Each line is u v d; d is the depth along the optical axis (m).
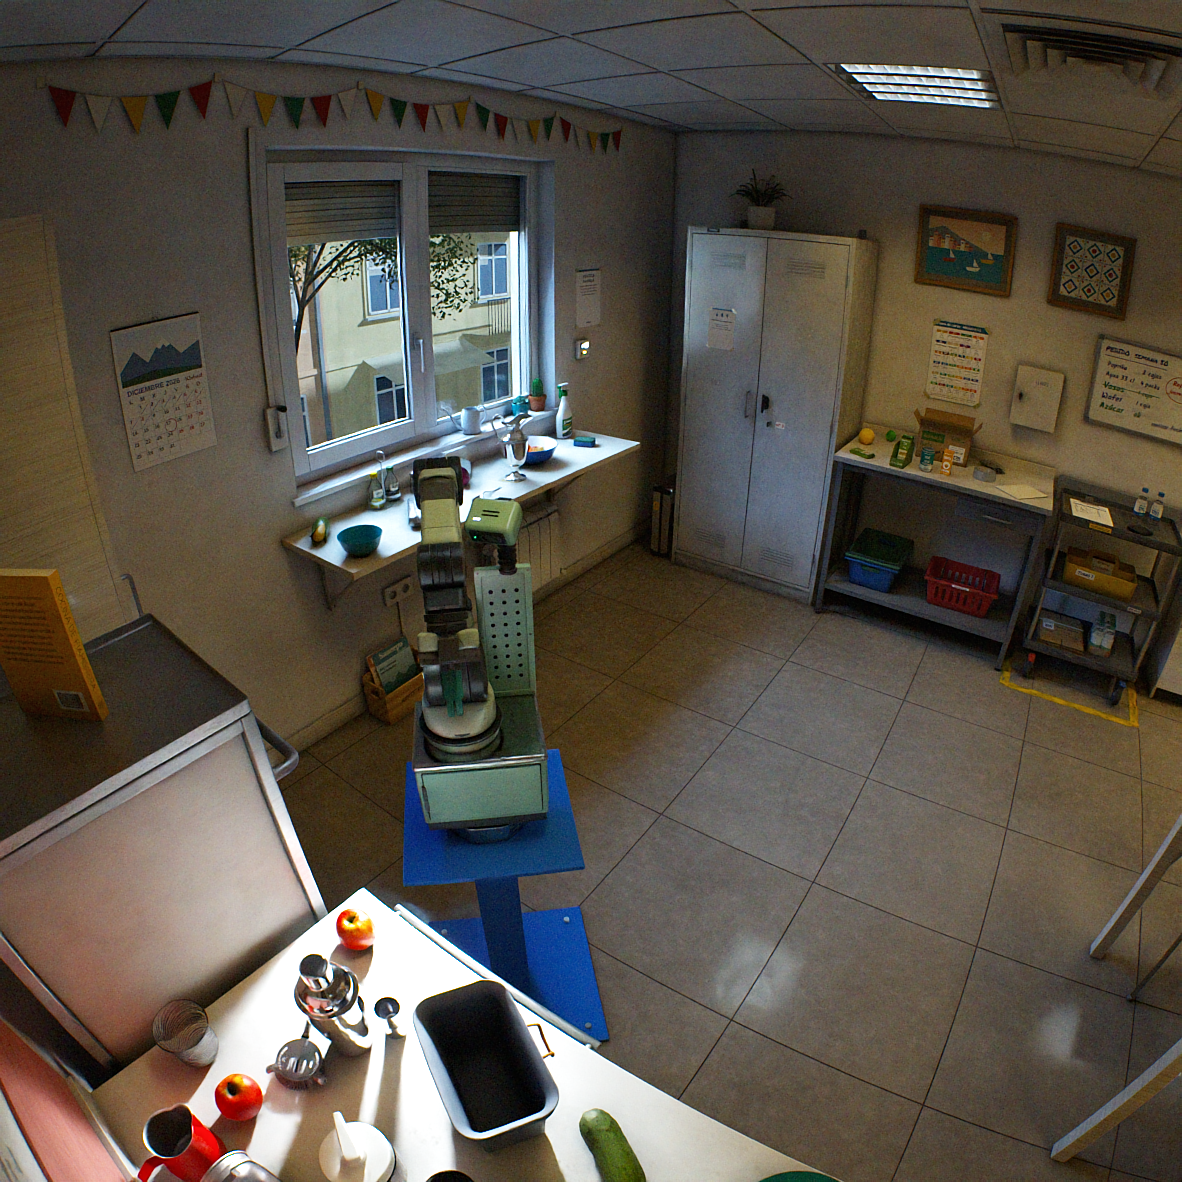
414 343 2.705
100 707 0.786
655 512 4.200
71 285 1.479
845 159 3.183
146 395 1.777
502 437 2.799
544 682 3.146
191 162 1.641
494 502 1.206
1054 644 3.041
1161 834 2.122
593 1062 0.825
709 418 3.728
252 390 2.092
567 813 1.467
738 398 3.584
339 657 2.732
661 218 3.774
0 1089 0.404
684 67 2.117
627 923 2.004
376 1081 0.773
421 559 1.035
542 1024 0.879
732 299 3.386
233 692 0.866
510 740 1.327
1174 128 1.576
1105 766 2.513
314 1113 0.714
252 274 1.954
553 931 1.958
